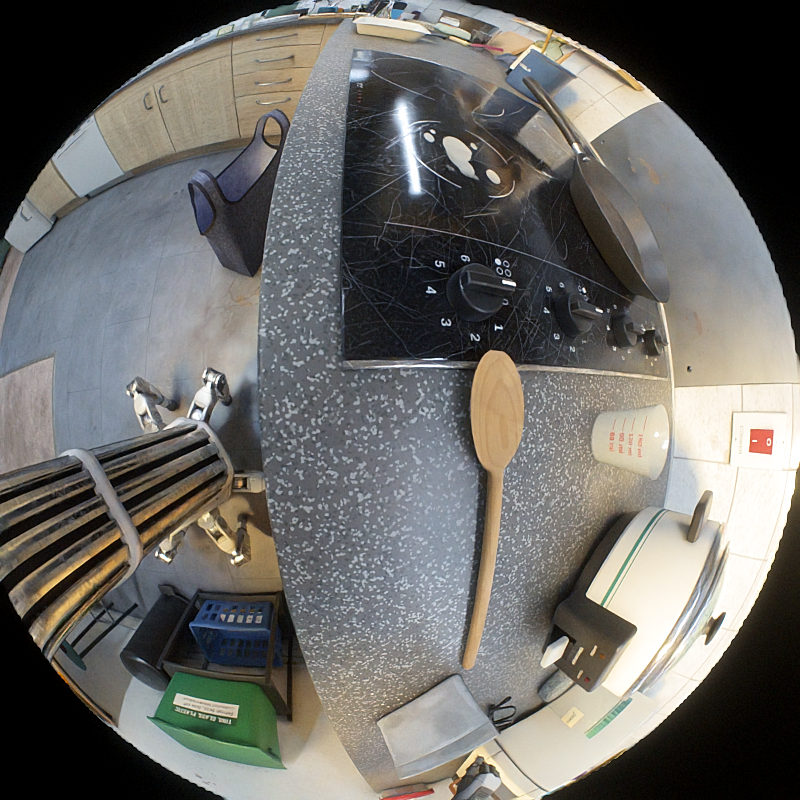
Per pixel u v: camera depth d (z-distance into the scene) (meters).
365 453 0.159
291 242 0.145
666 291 0.217
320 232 0.150
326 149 0.148
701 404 0.228
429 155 0.163
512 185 0.185
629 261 0.178
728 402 0.170
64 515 0.161
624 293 0.231
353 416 0.157
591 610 0.153
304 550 0.149
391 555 0.163
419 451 0.167
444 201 0.166
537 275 0.187
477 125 0.180
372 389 0.159
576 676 0.122
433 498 0.170
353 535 0.157
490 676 0.195
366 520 0.159
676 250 0.213
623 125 0.151
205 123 0.577
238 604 0.879
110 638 0.506
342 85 0.146
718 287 0.149
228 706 0.354
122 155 0.451
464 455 0.175
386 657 0.163
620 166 0.238
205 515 0.689
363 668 0.159
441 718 0.133
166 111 0.357
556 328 0.191
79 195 0.457
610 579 0.160
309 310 0.150
